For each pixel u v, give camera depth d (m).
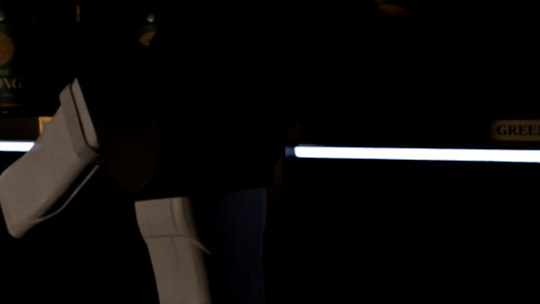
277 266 0.544
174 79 0.485
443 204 0.766
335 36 0.633
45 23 0.694
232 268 0.414
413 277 0.784
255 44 0.844
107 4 0.799
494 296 0.724
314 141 0.528
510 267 0.742
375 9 0.536
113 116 0.421
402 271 0.788
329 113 0.530
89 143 0.484
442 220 0.768
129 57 0.425
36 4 0.686
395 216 0.788
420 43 0.529
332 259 0.630
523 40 0.724
